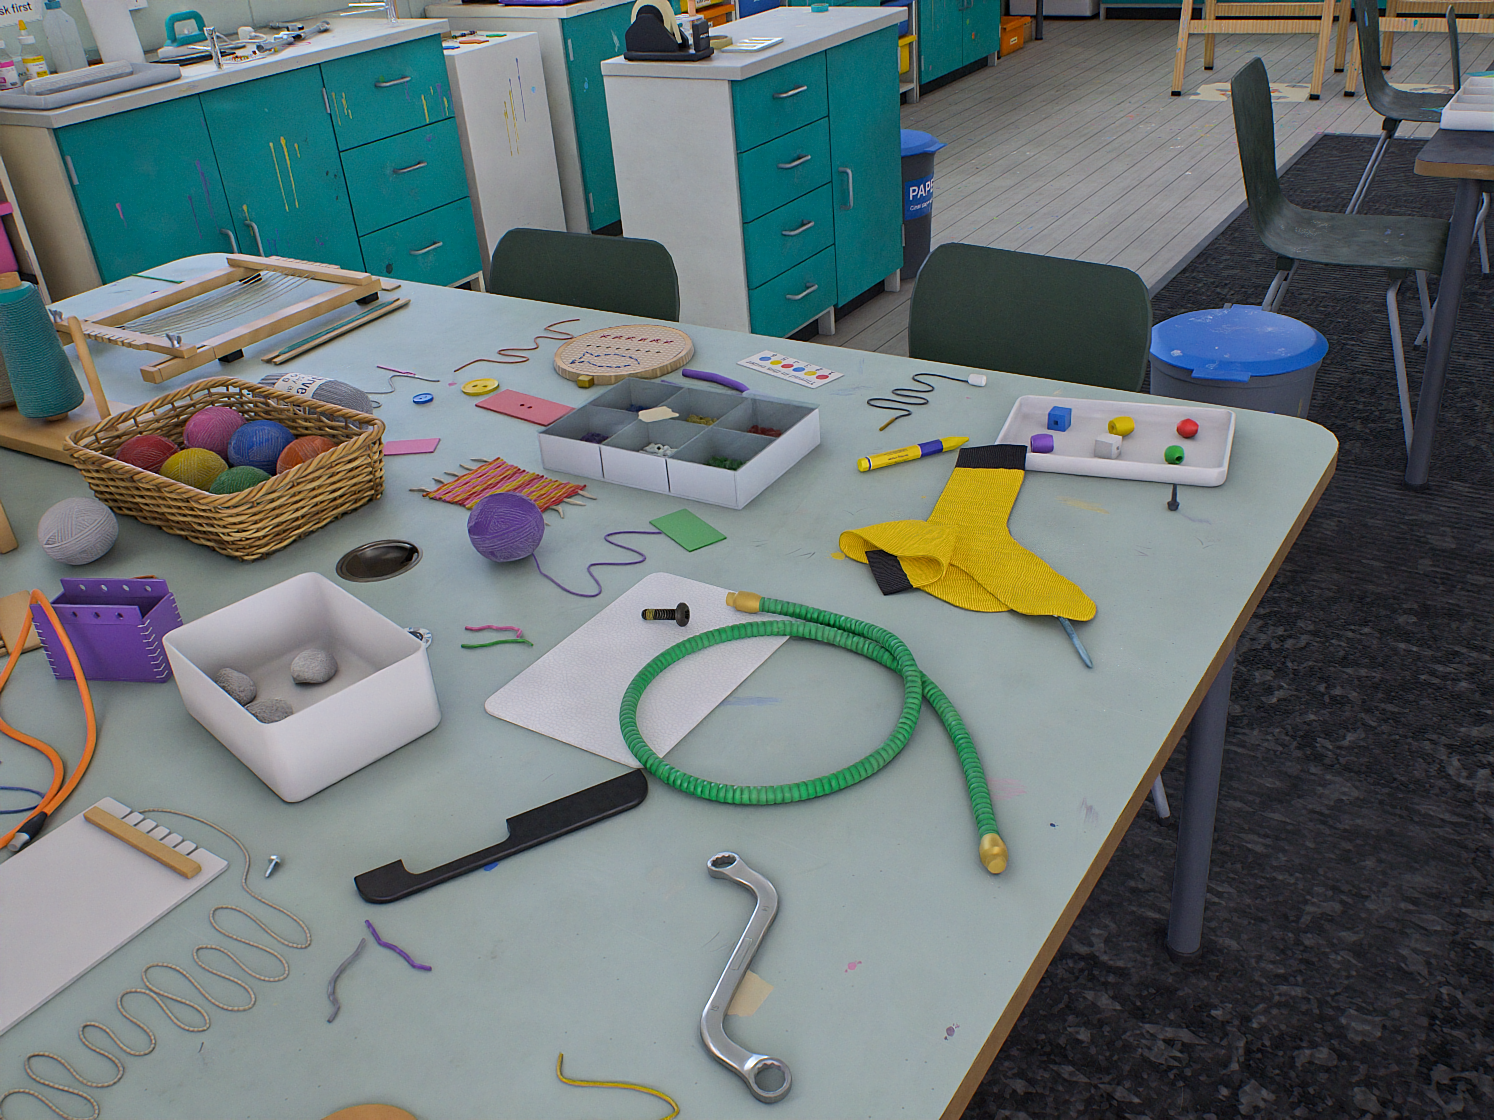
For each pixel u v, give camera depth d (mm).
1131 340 1562
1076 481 1263
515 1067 723
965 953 768
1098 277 1580
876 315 3677
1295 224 2827
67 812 948
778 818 882
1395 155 4659
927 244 3922
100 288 2092
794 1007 744
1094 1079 1485
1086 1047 1522
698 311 3281
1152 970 1612
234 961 809
